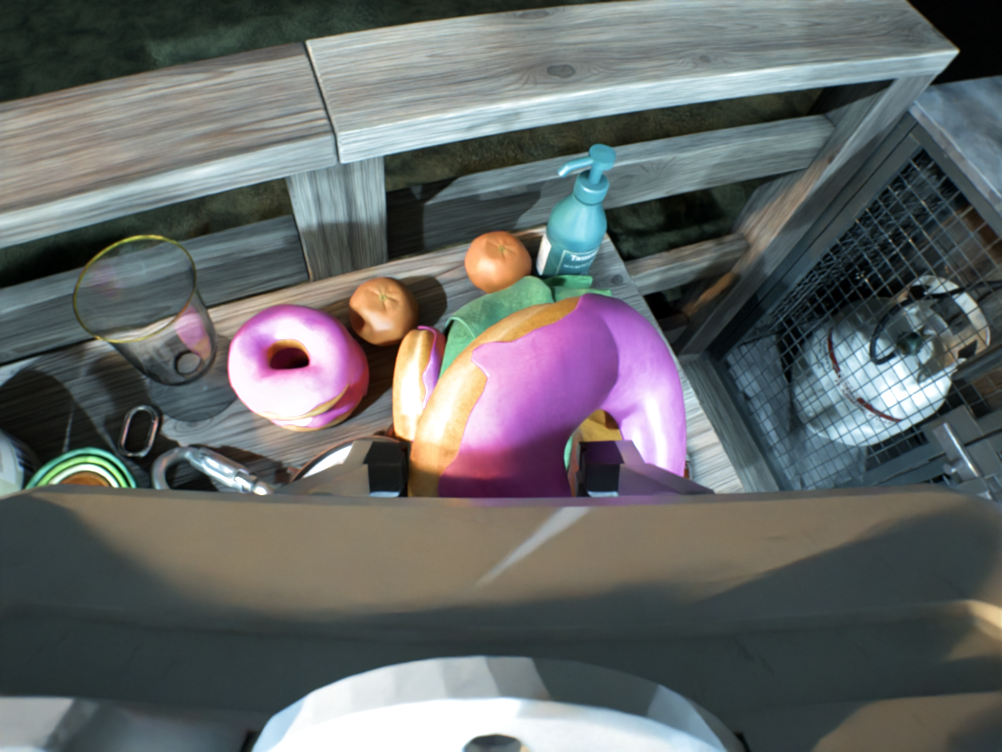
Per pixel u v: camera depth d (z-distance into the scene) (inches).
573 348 5.83
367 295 21.20
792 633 3.06
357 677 2.18
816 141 33.76
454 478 5.34
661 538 3.85
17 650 2.82
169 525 3.90
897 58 25.53
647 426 6.95
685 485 5.18
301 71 20.04
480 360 5.77
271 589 3.32
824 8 26.56
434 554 3.70
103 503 4.13
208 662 2.85
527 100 20.55
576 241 21.05
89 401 20.22
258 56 20.23
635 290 25.09
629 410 6.83
